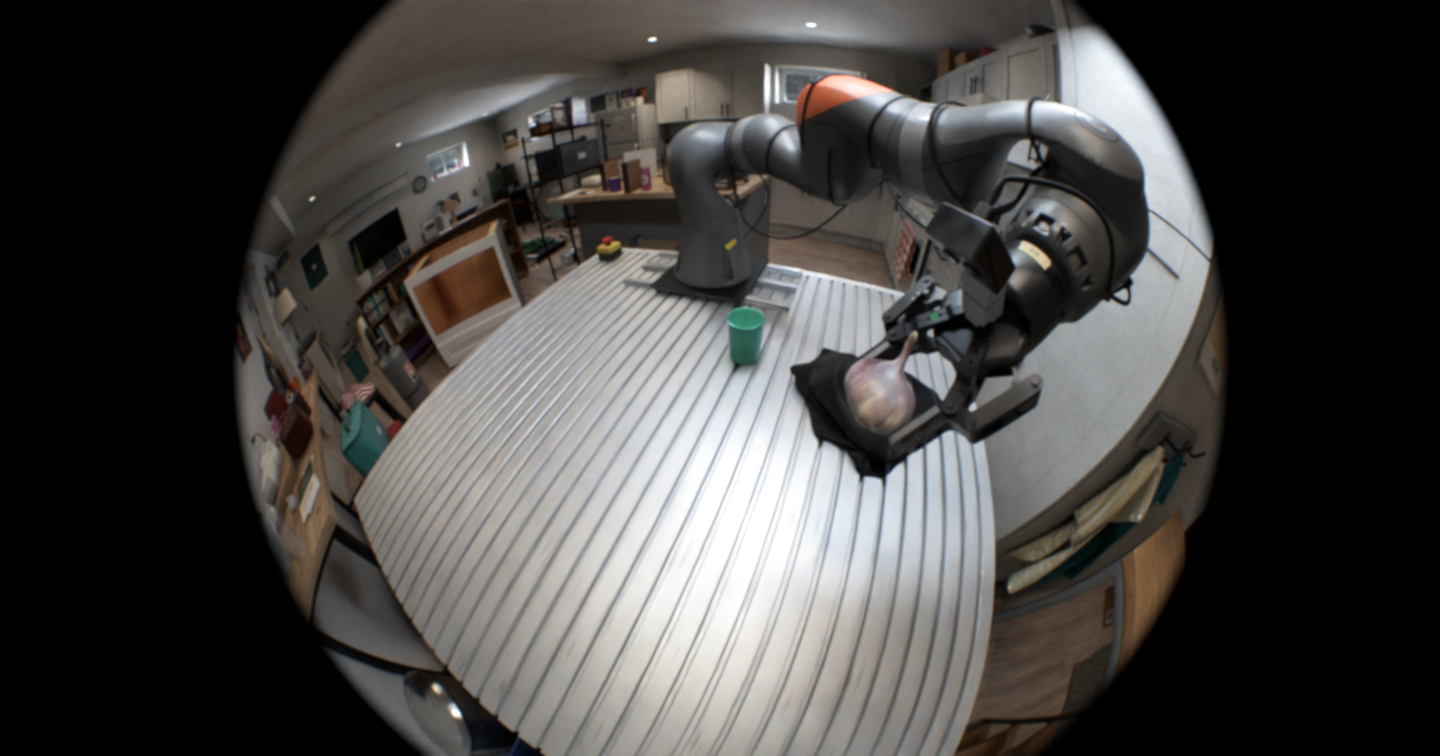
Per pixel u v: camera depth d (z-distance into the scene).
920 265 1.616
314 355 1.025
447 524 0.354
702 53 2.604
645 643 0.277
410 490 0.373
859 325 0.769
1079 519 0.301
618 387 0.614
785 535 0.397
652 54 2.620
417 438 0.473
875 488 0.443
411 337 1.825
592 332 0.755
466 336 1.688
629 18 1.380
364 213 1.907
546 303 0.880
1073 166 0.087
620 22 1.425
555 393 0.598
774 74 2.629
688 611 0.316
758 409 0.573
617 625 0.292
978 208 0.126
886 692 0.201
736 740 0.171
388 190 2.158
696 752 0.154
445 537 0.329
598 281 0.968
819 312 0.810
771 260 2.972
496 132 3.874
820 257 3.062
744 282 0.876
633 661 0.255
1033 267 0.129
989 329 0.152
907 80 2.139
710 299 0.881
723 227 0.771
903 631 0.267
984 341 0.152
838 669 0.243
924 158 0.231
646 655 0.264
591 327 0.772
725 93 2.722
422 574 0.259
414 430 0.487
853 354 0.652
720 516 0.433
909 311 0.226
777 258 3.011
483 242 1.484
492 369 0.653
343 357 1.994
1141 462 0.165
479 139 3.588
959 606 0.274
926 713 0.153
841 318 0.812
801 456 0.496
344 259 1.783
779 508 0.441
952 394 0.159
